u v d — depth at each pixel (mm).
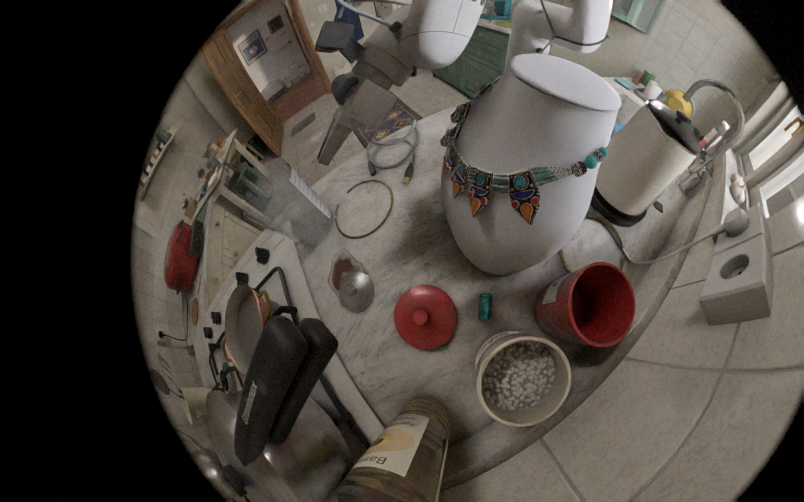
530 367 208
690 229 287
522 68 119
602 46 737
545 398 193
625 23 472
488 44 1015
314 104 1792
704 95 427
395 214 344
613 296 237
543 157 147
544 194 162
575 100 109
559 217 169
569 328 200
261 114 1080
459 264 325
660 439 77
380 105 158
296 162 1463
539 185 154
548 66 125
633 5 256
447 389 269
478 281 319
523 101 127
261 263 281
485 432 237
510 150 156
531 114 130
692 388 90
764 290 53
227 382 175
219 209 598
